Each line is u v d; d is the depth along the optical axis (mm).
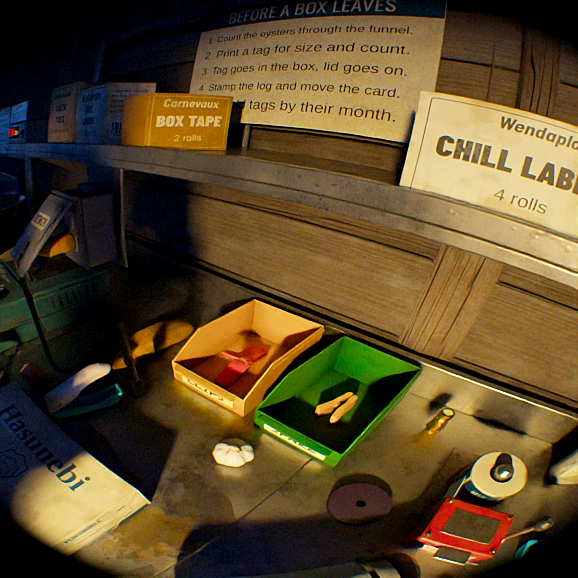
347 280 616
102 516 244
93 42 705
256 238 687
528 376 492
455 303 514
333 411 530
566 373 449
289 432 431
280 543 295
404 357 562
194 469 395
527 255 174
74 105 523
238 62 460
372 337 639
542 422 455
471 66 341
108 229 422
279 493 375
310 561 269
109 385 517
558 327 436
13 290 545
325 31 364
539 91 307
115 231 435
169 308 758
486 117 209
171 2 506
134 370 472
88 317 676
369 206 217
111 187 404
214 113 426
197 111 408
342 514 336
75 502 245
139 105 382
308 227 612
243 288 713
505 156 217
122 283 831
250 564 257
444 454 451
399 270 553
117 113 467
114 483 287
